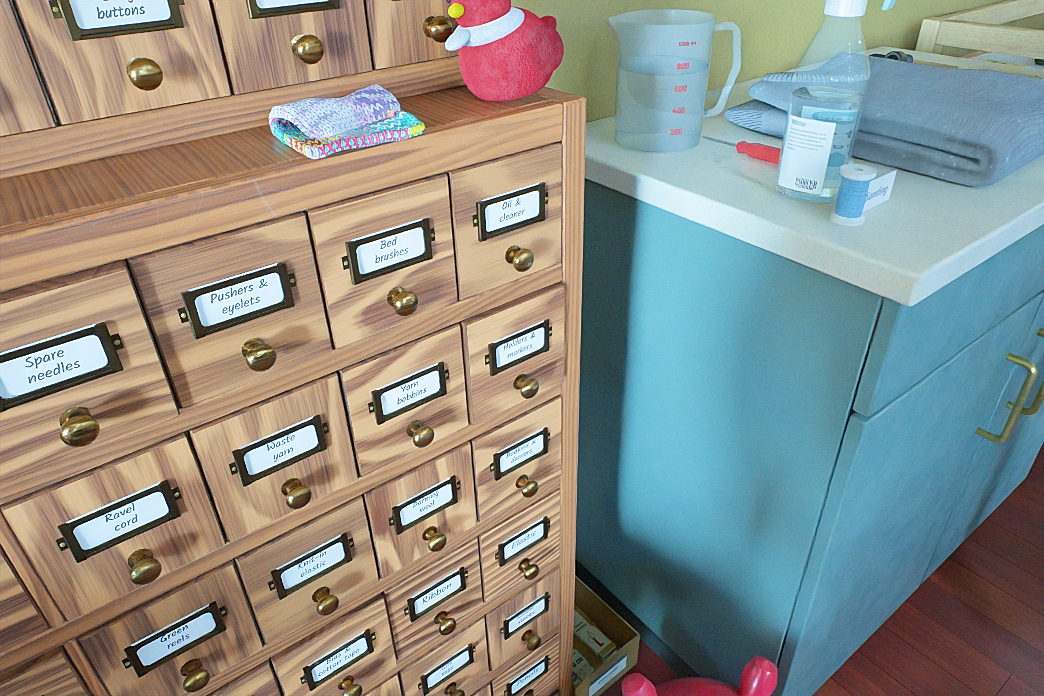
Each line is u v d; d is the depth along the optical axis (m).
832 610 0.887
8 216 0.392
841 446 0.705
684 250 0.779
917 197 0.707
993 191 0.716
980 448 1.017
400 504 0.634
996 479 1.191
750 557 0.870
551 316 0.649
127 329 0.420
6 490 0.424
